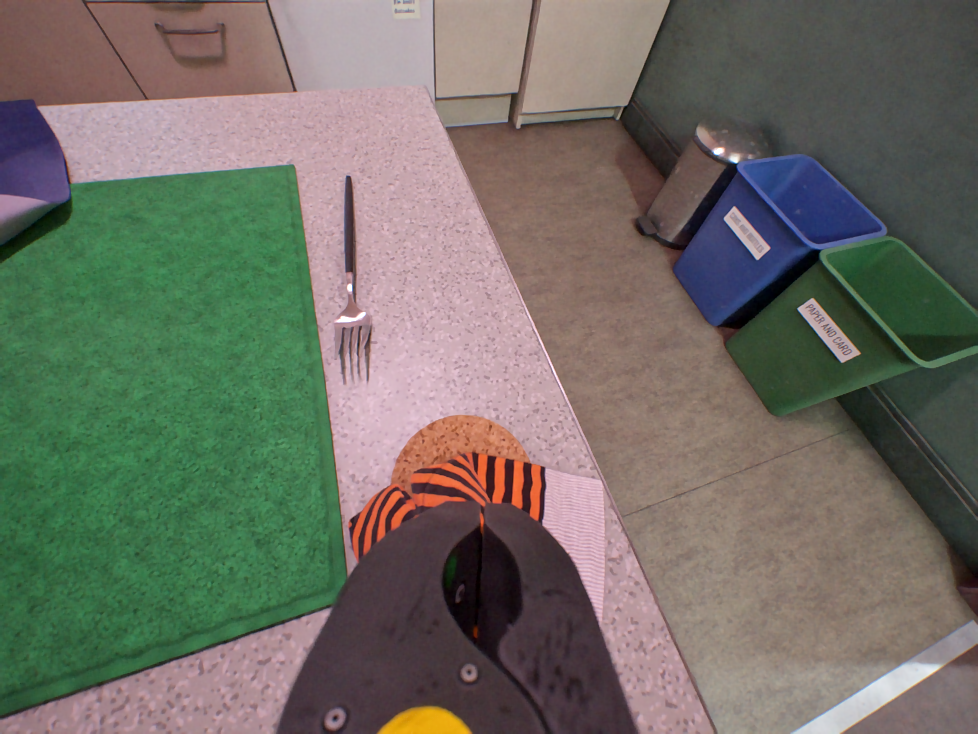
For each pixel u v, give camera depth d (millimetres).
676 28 1431
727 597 897
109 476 212
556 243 1384
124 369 241
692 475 1028
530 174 1553
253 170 336
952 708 843
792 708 810
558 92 1586
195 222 302
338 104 402
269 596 194
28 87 1089
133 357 245
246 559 200
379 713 63
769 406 1141
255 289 279
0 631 176
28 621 179
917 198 928
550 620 84
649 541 936
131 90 1166
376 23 1191
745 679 825
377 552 105
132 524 202
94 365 240
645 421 1088
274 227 308
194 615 187
